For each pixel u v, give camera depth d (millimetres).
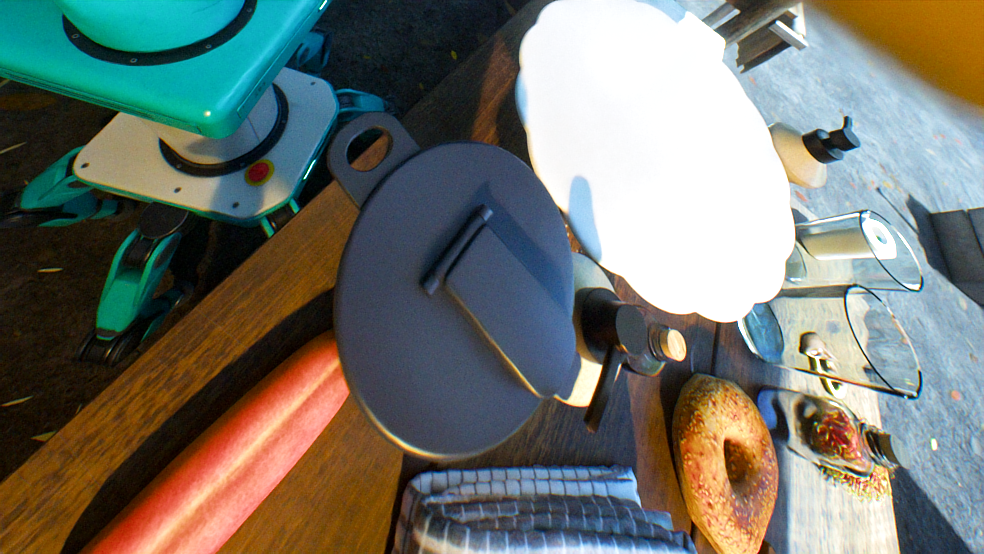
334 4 1410
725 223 277
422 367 117
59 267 765
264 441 193
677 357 231
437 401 114
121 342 578
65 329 720
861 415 346
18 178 822
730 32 1305
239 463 186
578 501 216
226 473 183
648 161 286
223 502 177
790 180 357
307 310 251
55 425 653
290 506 201
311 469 211
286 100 755
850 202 1811
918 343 1445
